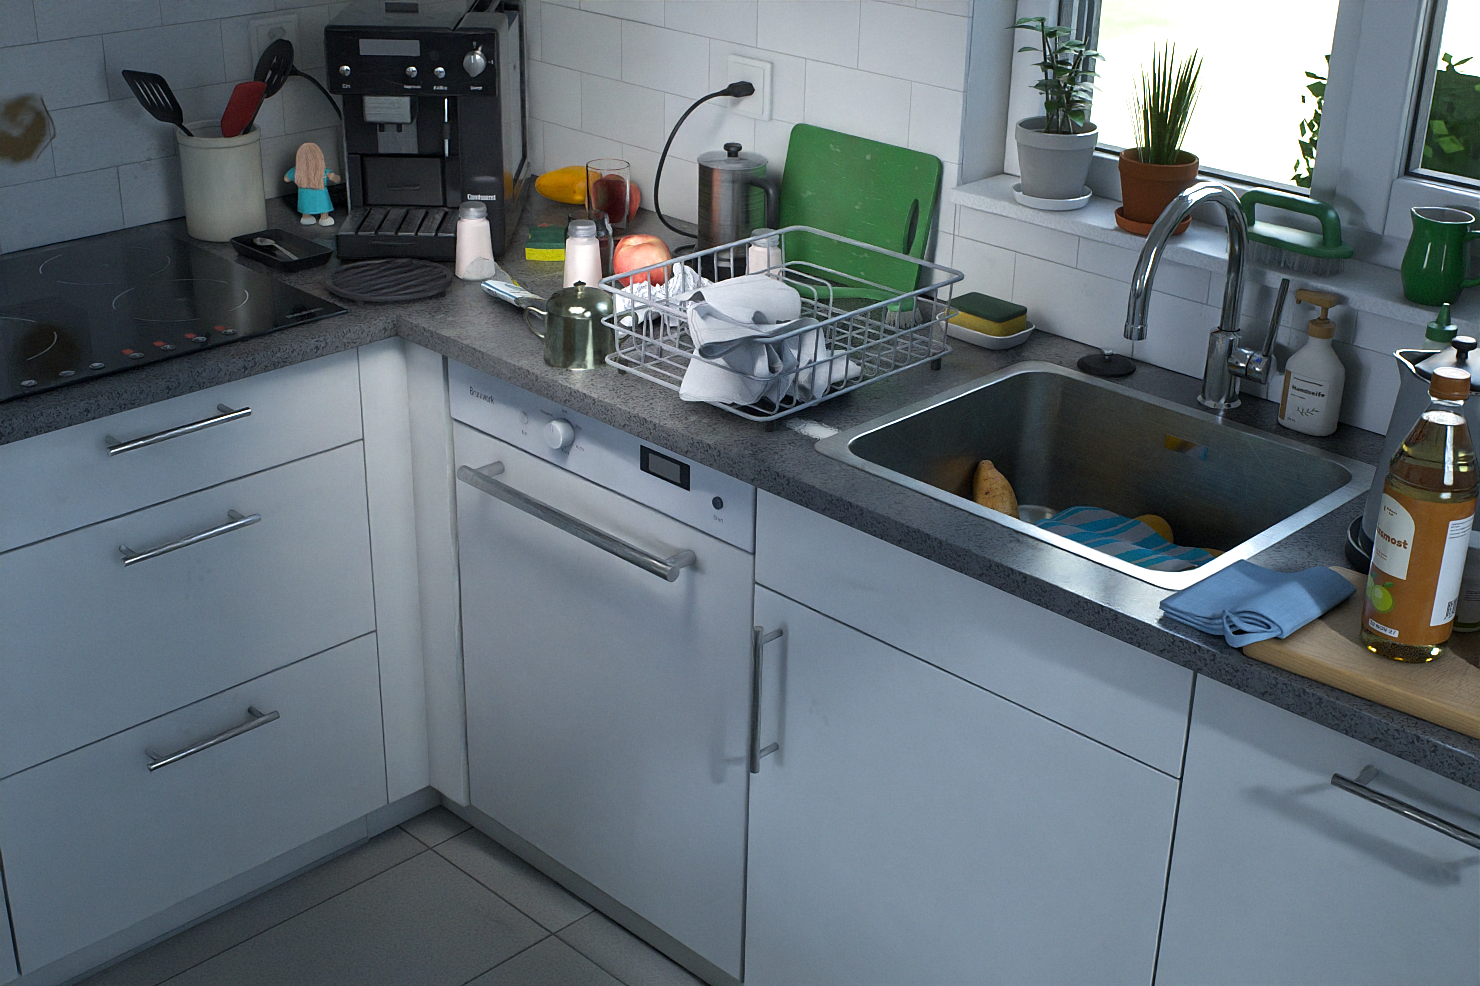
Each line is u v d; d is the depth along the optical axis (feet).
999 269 8.564
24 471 7.593
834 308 8.477
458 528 8.932
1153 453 7.752
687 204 9.913
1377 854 5.772
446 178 9.449
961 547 6.462
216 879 8.953
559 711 8.764
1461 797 5.511
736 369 7.300
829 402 7.655
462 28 8.807
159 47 9.483
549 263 9.263
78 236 9.483
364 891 9.488
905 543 6.645
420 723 9.595
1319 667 5.638
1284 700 5.696
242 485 8.369
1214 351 7.580
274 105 10.054
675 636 7.980
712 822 8.167
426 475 8.963
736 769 7.942
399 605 9.249
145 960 8.967
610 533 8.099
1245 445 7.440
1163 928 6.474
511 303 8.483
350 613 9.041
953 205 8.648
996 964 7.119
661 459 7.687
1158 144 7.935
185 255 9.203
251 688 8.753
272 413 8.366
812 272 9.150
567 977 8.912
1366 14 7.276
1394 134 7.333
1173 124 7.787
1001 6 8.429
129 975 8.866
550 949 9.098
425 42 8.803
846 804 7.472
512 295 8.401
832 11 8.833
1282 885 6.062
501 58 8.929
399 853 9.787
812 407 7.602
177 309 8.479
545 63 10.404
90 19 9.181
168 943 9.086
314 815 9.272
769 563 7.390
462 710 9.380
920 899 7.320
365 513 8.918
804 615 7.331
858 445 7.339
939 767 7.035
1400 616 5.565
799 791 7.656
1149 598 6.140
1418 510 5.428
